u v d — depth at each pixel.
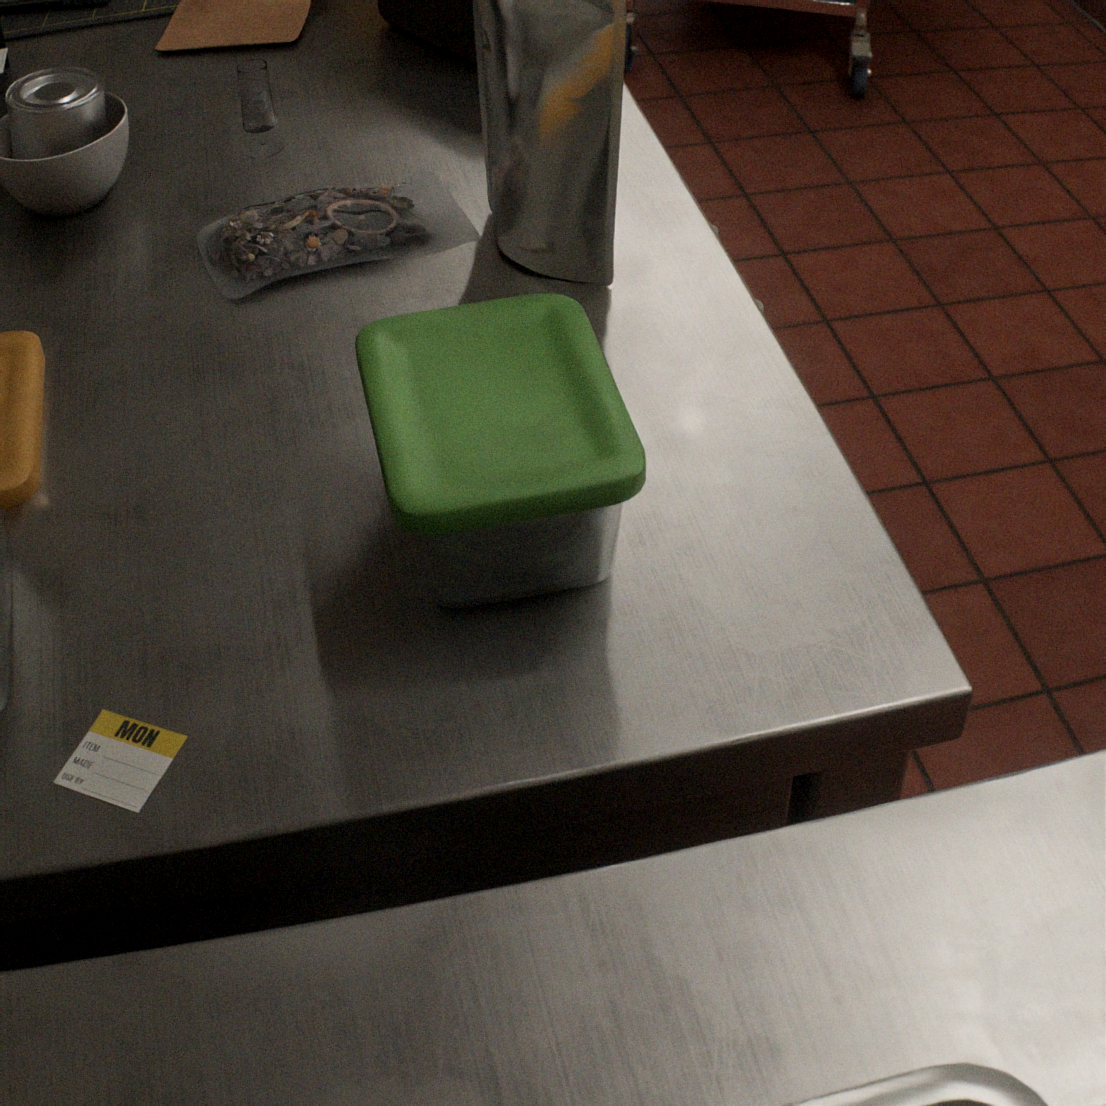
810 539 0.829
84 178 1.063
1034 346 2.375
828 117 2.924
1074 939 0.575
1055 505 2.107
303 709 0.753
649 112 2.945
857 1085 0.536
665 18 3.271
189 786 0.719
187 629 0.793
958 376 2.321
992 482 2.144
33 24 1.370
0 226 1.097
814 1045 0.549
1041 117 2.935
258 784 0.719
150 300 1.013
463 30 1.232
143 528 0.850
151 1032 0.557
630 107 1.187
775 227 2.632
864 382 2.313
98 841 0.696
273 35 1.300
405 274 1.023
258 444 0.899
